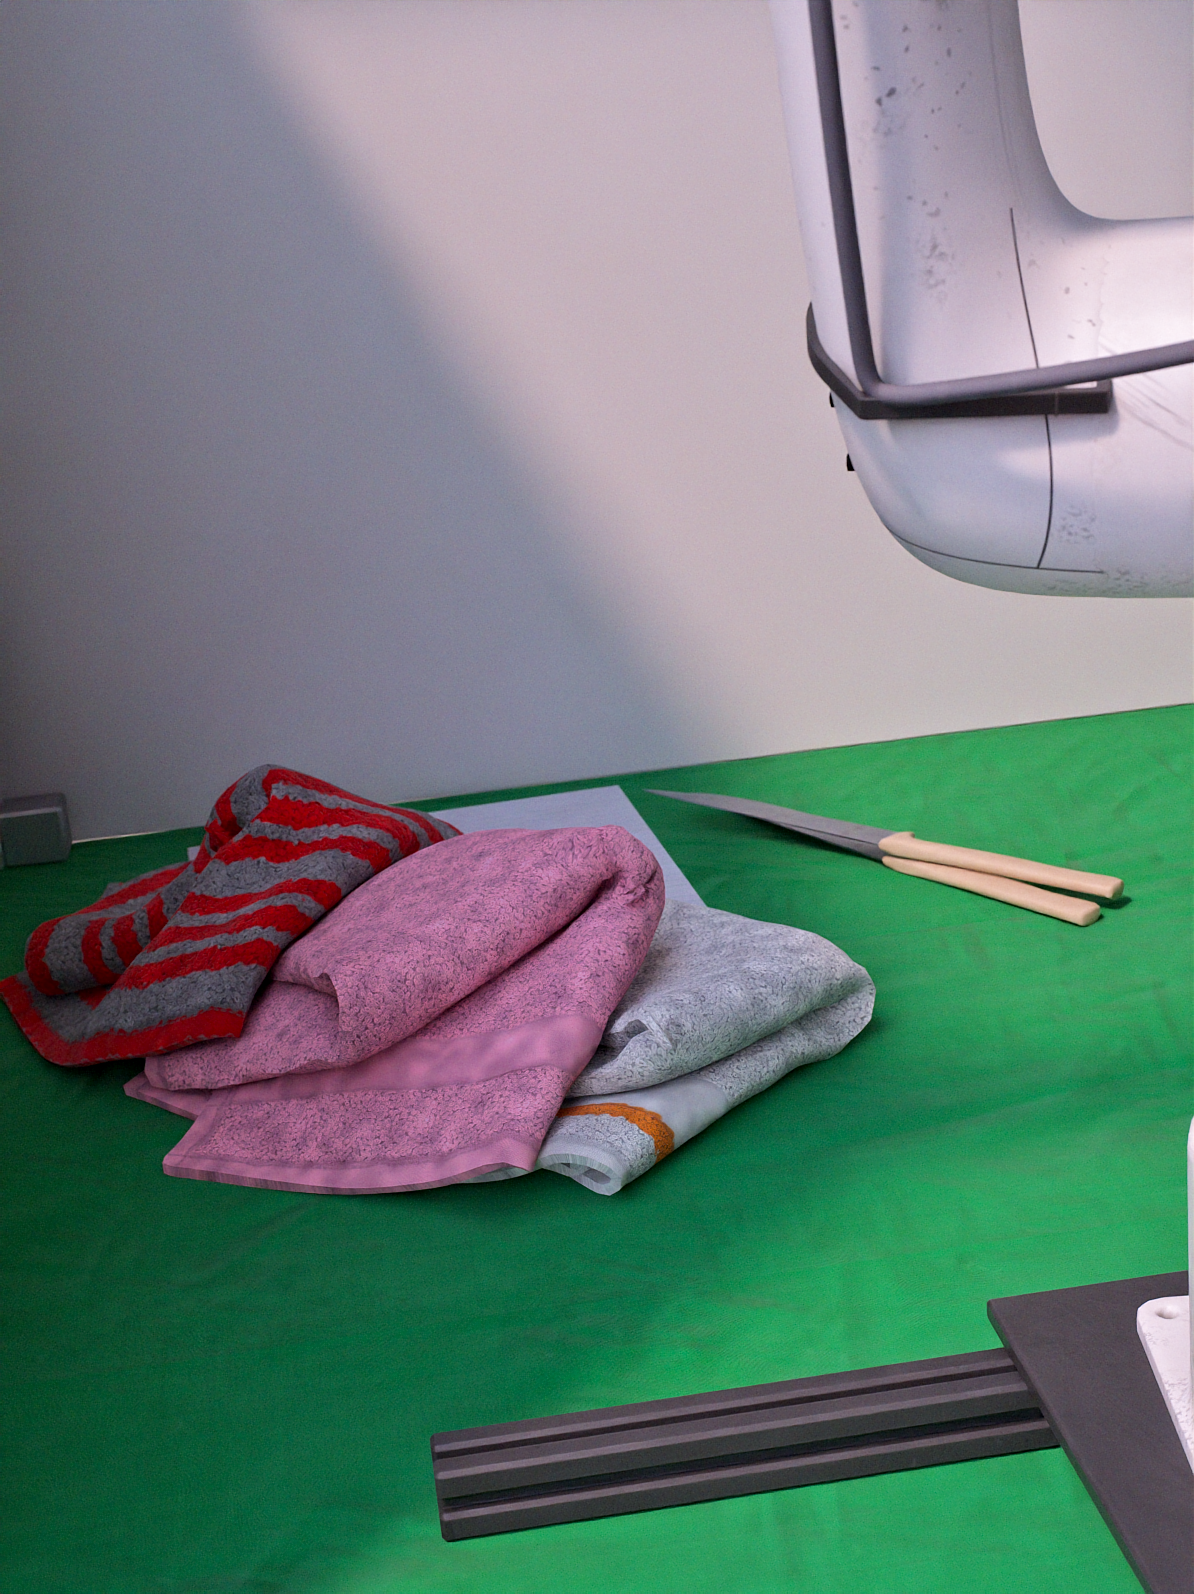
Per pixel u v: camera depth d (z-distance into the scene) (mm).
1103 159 1133
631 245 1115
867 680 1193
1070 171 1133
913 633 1189
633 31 1087
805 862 1047
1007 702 1207
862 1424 605
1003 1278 699
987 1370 619
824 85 435
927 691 1199
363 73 1076
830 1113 811
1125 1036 849
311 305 1103
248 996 847
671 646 1174
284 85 1073
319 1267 740
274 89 1073
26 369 1094
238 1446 649
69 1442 658
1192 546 484
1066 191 1135
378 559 1142
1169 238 485
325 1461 639
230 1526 614
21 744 1145
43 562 1121
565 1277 721
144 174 1076
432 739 1172
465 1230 754
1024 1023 867
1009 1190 749
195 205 1083
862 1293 697
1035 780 1127
